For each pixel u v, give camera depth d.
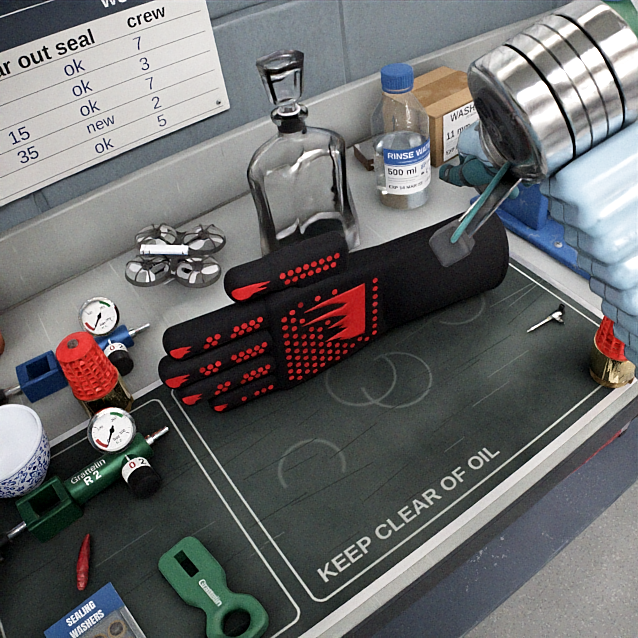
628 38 0.259
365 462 0.541
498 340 0.629
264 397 0.598
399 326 0.652
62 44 0.618
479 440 0.548
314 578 0.469
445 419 0.566
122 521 0.512
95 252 0.752
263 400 0.596
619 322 0.327
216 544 0.494
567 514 1.146
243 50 0.759
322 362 0.598
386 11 0.857
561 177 0.290
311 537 0.494
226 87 0.774
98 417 0.509
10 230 0.677
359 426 0.568
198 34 0.705
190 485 0.534
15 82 0.610
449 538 0.486
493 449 0.540
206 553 0.473
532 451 0.536
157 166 0.747
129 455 0.533
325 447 0.554
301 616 0.448
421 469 0.532
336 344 0.591
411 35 0.908
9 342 0.677
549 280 0.685
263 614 0.437
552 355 0.610
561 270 0.696
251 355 0.545
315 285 0.535
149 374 0.629
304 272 0.521
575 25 0.268
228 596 0.447
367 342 0.618
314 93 0.862
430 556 0.476
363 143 0.920
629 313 0.307
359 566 0.474
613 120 0.276
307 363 0.586
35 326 0.692
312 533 0.496
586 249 0.305
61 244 0.717
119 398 0.572
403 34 0.898
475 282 0.622
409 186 0.763
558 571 1.332
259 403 0.594
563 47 0.263
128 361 0.620
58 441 0.575
